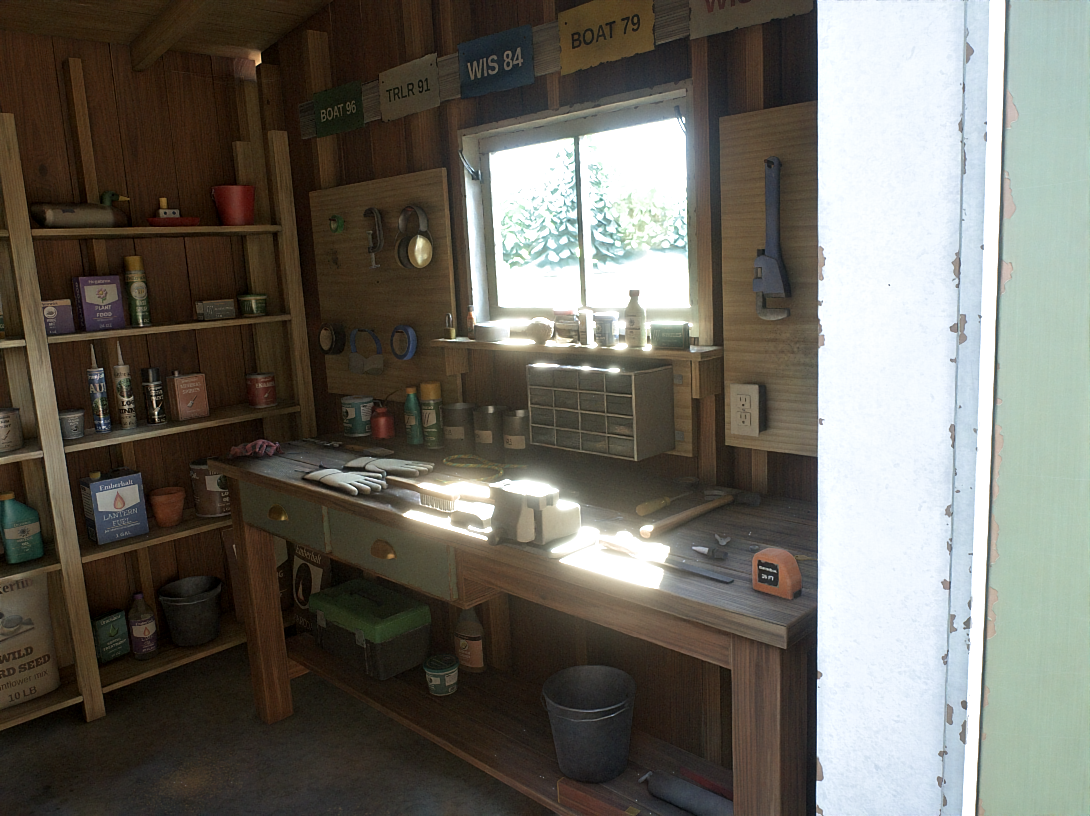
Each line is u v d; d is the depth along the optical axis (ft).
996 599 1.795
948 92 1.810
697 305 6.670
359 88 9.209
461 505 6.559
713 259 6.530
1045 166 1.621
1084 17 1.554
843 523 2.144
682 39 6.680
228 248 11.356
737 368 6.433
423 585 6.512
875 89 1.916
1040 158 1.622
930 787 2.090
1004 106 1.638
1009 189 1.651
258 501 8.295
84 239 10.105
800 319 6.005
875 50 1.902
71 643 9.227
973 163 1.813
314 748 8.582
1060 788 1.812
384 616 8.457
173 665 9.936
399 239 9.132
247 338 11.654
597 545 5.483
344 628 8.645
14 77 9.447
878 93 1.913
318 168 10.133
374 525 6.868
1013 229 1.661
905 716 2.108
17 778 8.291
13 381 9.361
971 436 1.907
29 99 9.570
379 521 6.621
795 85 6.092
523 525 5.249
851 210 2.001
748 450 6.865
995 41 1.778
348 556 7.240
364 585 9.316
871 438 2.057
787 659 4.445
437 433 8.594
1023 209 1.648
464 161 8.317
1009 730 1.832
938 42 1.807
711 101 6.343
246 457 8.706
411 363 9.337
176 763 8.431
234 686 9.971
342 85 9.420
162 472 10.994
